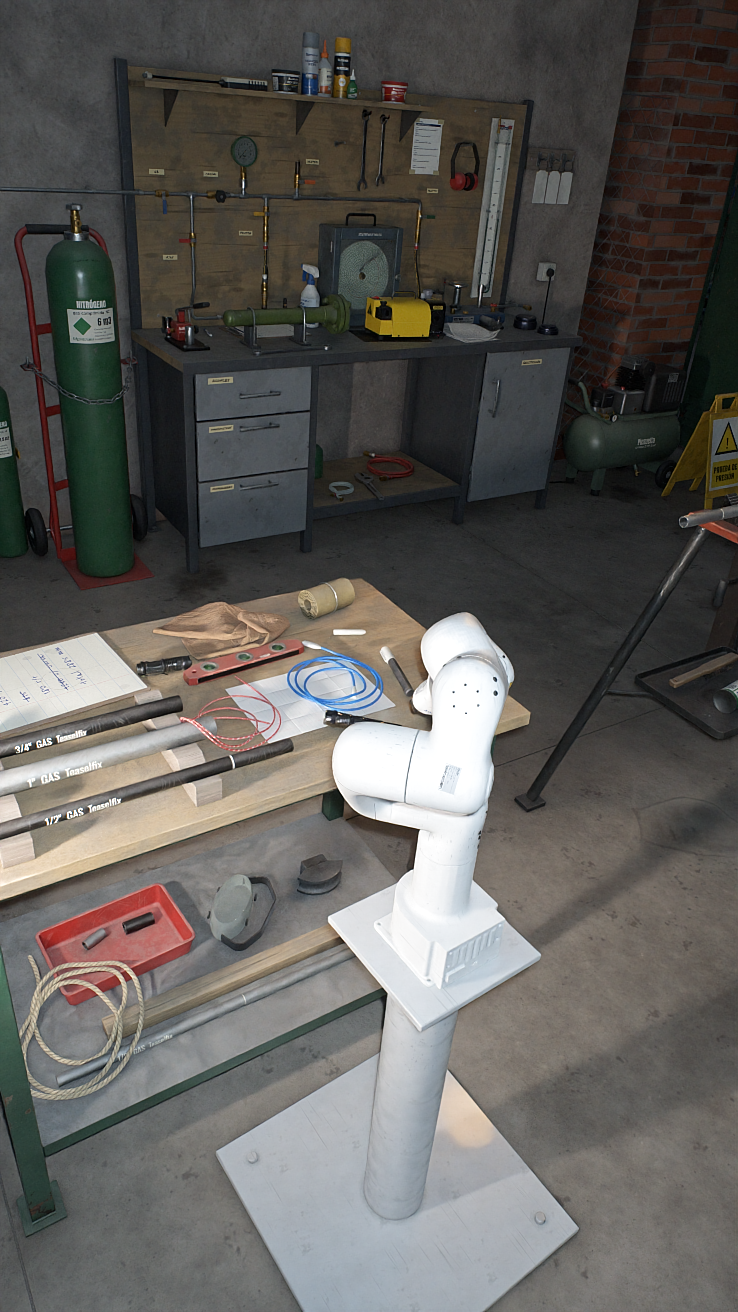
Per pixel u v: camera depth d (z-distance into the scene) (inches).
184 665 60.61
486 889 89.76
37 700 56.71
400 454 179.56
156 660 62.03
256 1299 57.48
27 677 58.85
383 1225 61.41
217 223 141.54
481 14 149.01
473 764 36.00
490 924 47.07
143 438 150.43
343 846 82.36
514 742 111.57
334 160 146.51
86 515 135.32
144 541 154.33
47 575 140.99
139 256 137.79
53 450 146.32
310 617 68.40
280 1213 61.60
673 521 180.22
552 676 125.71
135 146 130.28
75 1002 65.61
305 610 68.62
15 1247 59.07
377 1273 58.83
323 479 164.23
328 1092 69.45
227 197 140.45
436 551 159.43
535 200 169.08
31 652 61.48
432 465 175.61
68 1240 59.65
